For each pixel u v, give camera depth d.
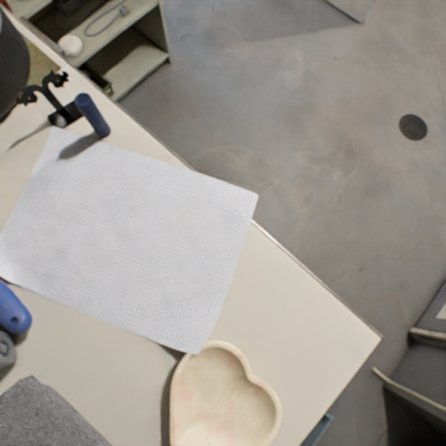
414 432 1.082
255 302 0.330
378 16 1.555
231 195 0.359
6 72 0.342
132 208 0.354
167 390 0.308
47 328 0.322
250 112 1.402
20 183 0.362
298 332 0.322
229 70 1.459
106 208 0.354
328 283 1.218
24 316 0.295
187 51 1.486
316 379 0.311
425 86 1.449
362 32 1.526
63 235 0.346
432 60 1.489
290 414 0.302
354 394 1.116
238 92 1.428
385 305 1.196
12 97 0.364
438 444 1.071
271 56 1.481
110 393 0.306
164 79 1.445
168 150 0.375
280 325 0.324
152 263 0.339
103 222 0.350
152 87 1.434
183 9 1.555
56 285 0.332
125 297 0.330
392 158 1.351
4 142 0.375
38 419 0.236
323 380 0.310
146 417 0.301
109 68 1.373
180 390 0.291
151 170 0.365
